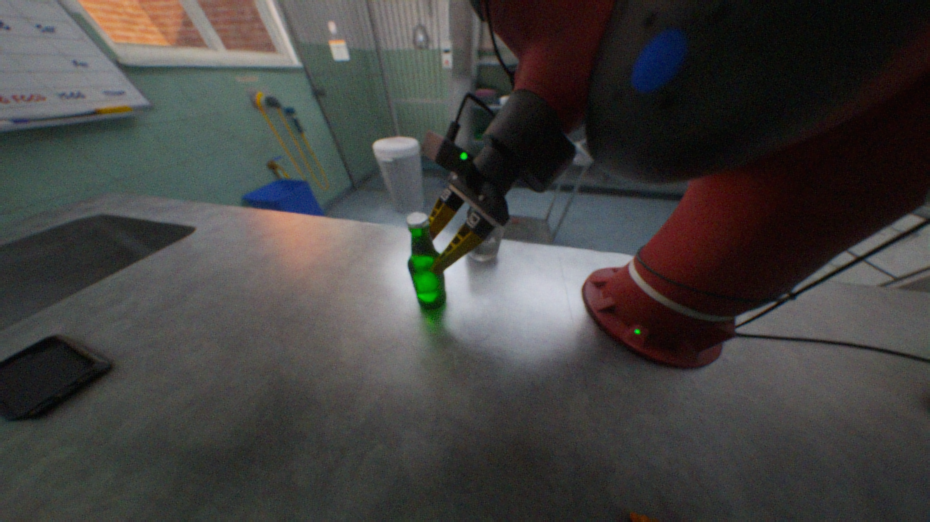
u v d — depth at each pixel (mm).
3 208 800
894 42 68
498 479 210
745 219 196
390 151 1781
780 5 68
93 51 917
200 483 209
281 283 404
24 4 778
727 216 207
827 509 196
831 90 79
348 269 432
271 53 1638
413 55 2484
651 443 230
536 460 220
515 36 196
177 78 1163
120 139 1020
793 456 222
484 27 2200
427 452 225
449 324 338
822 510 195
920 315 348
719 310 238
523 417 248
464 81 2074
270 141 1669
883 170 143
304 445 230
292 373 284
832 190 160
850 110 95
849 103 86
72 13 868
